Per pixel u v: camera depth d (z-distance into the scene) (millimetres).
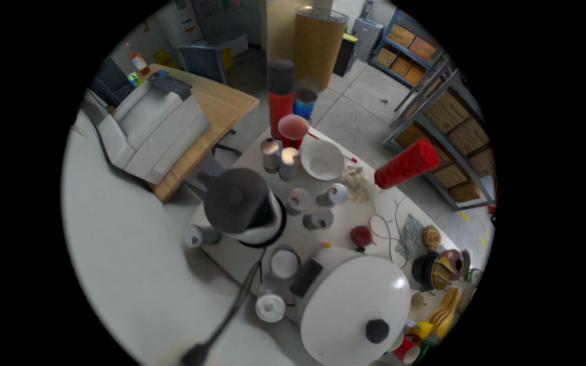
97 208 168
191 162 491
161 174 452
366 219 424
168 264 240
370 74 1830
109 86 568
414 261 367
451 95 551
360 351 150
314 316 185
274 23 926
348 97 1596
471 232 1070
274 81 277
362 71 1841
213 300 246
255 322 262
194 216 425
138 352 68
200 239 292
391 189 453
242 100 580
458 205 1064
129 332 79
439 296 326
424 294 337
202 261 356
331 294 194
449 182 1042
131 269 154
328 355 160
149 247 232
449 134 761
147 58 1201
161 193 457
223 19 1585
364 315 167
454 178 962
